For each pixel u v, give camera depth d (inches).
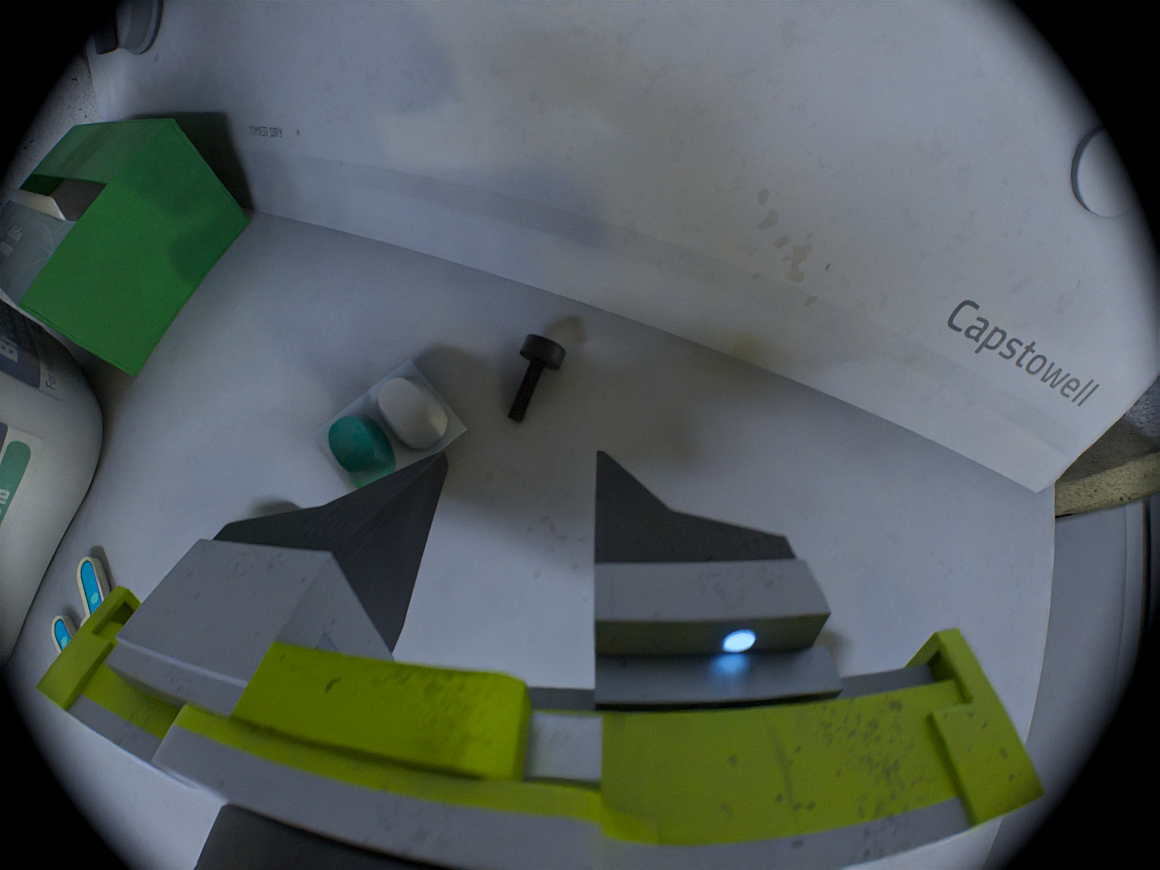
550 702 2.42
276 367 6.32
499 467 5.76
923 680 2.17
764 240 5.15
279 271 7.03
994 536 5.31
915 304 4.84
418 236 6.92
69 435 4.91
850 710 1.99
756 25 3.51
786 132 4.18
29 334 4.69
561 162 5.39
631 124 4.75
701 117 4.42
